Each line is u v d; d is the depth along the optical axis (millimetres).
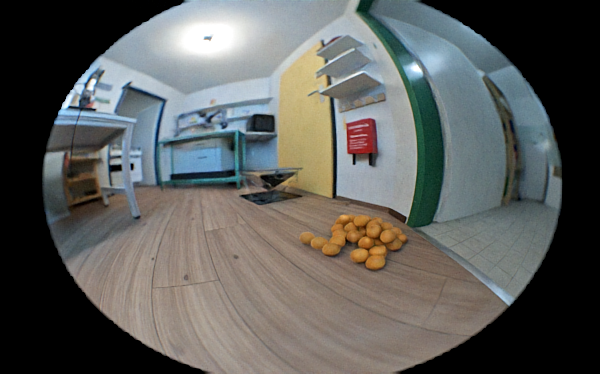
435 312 71
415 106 387
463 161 397
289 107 1407
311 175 1229
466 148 382
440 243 316
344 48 549
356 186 870
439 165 420
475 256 173
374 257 281
